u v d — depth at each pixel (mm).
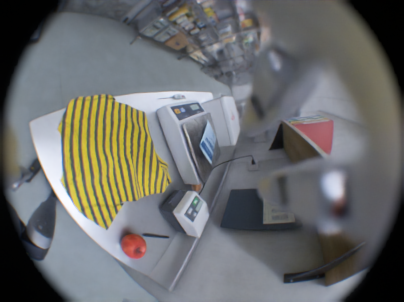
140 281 211
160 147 409
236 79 4772
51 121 101
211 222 455
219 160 933
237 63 4186
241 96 7319
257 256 255
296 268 157
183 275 246
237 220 391
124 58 917
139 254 193
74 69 449
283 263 194
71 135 146
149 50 1259
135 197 256
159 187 355
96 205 177
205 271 253
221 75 4495
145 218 298
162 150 417
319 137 510
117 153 255
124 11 586
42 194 236
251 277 195
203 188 657
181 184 490
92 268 342
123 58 905
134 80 1084
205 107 675
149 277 233
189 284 212
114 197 225
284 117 64
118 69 874
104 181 210
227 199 563
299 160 486
